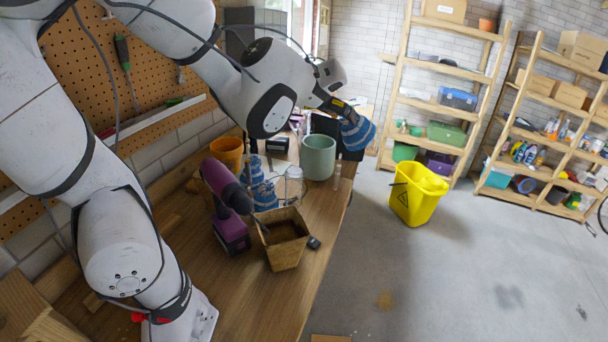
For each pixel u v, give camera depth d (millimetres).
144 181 726
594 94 1435
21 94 123
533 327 1018
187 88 789
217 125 1060
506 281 1365
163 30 211
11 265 321
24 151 136
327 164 869
